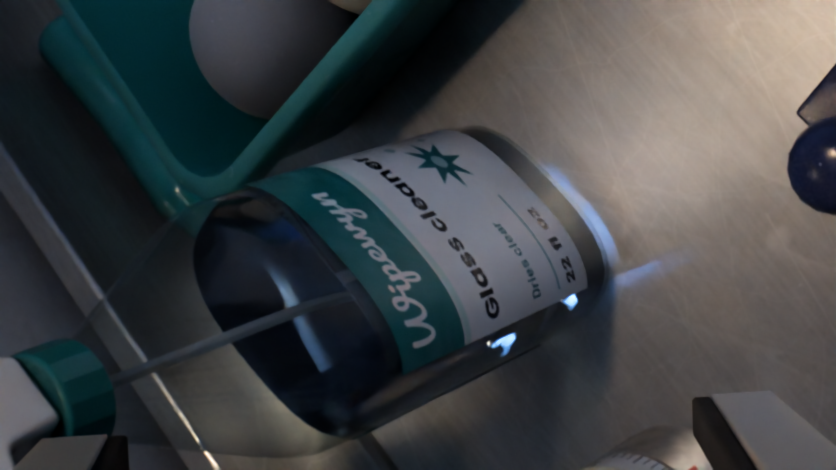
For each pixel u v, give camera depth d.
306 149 0.708
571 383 0.649
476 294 0.558
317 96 0.604
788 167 0.517
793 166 0.514
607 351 0.638
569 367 0.648
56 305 0.692
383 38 0.596
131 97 0.653
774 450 0.149
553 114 0.639
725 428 0.158
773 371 0.601
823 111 0.559
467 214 0.586
